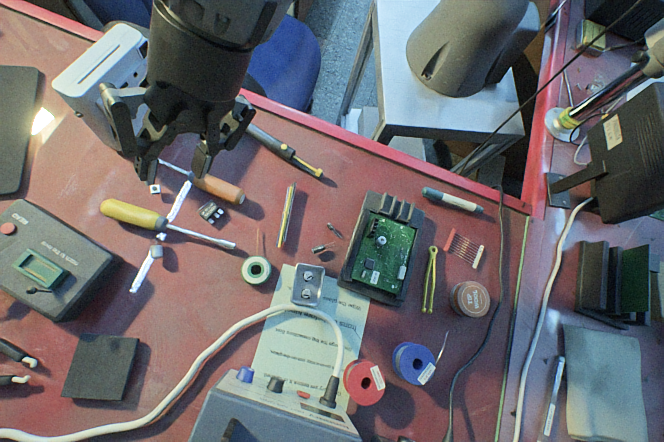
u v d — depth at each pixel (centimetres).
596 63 71.4
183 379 40.4
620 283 51.3
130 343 40.3
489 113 79.3
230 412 30.7
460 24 65.3
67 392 37.9
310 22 161.1
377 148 55.4
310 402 38.6
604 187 50.3
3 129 45.1
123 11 68.4
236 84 26.0
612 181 48.9
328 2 166.8
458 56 70.1
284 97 94.3
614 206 48.2
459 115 77.5
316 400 40.6
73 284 38.4
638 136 45.0
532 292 53.3
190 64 22.8
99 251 39.9
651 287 54.3
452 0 64.7
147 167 30.6
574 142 63.9
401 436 39.9
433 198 53.7
